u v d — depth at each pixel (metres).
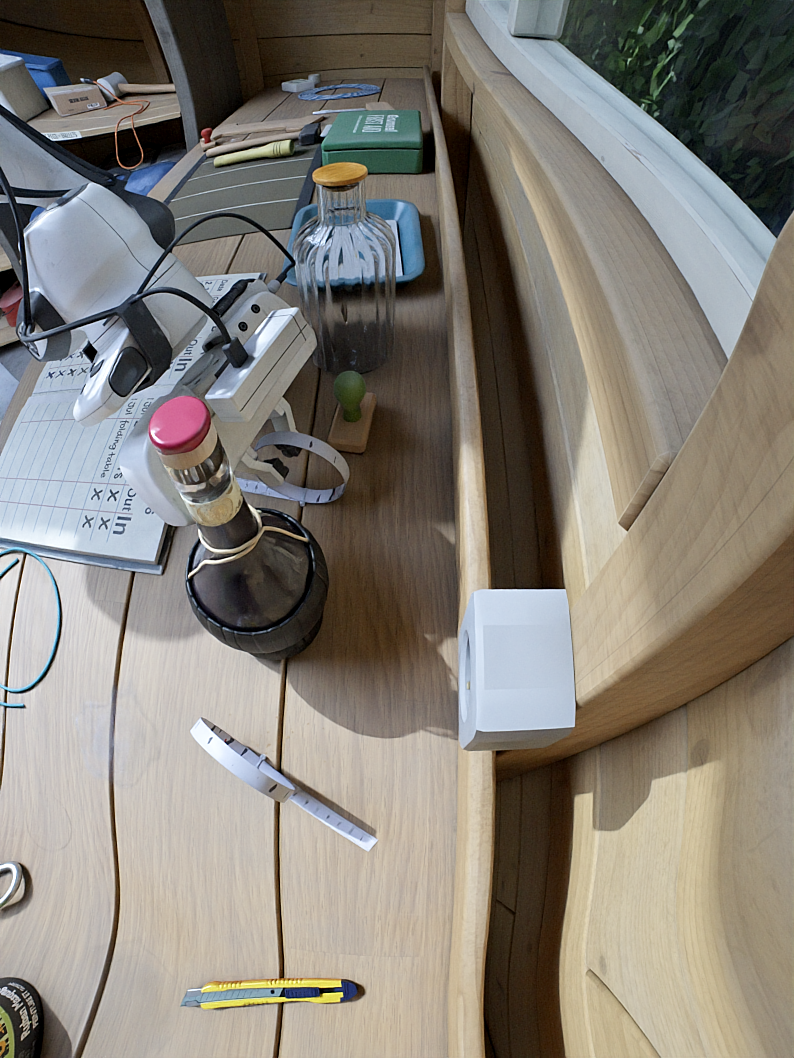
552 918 0.375
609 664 0.185
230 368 0.355
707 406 0.119
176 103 1.133
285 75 1.387
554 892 0.395
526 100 0.340
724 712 0.203
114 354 0.318
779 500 0.088
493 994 0.517
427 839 0.374
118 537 0.479
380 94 1.207
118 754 0.395
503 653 0.230
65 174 0.334
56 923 0.308
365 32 1.251
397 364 0.592
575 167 0.246
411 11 1.200
